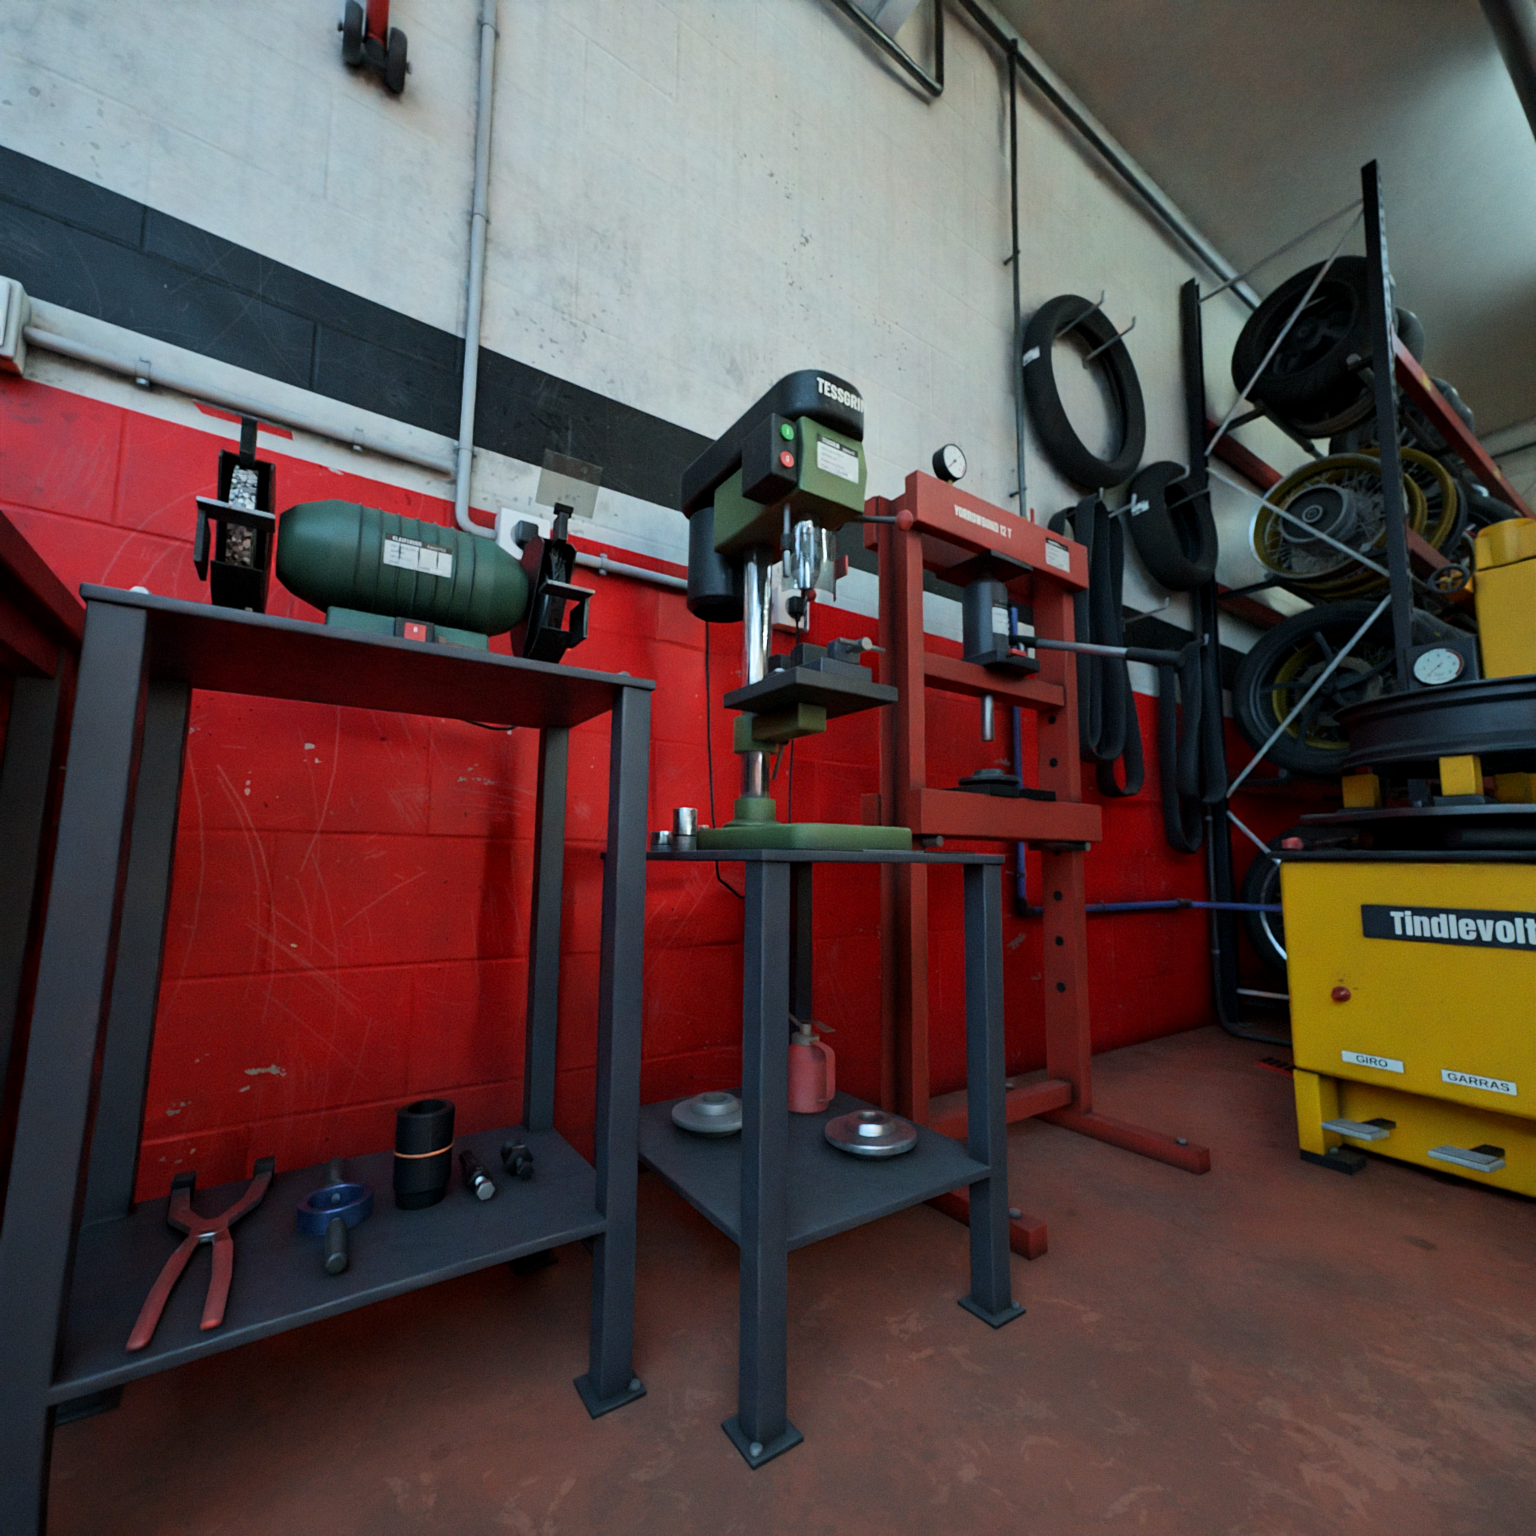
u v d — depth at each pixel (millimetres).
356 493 1107
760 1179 702
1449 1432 725
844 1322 867
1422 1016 1247
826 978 1557
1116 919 2238
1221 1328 872
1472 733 1293
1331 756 2434
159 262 995
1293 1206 1187
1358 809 1553
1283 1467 677
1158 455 2677
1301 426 2783
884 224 1887
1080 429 2371
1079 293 2442
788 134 1712
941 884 1792
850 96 1850
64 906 537
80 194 954
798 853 759
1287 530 2600
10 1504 496
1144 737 2436
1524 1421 741
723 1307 893
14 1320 506
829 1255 1015
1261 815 2927
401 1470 657
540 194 1330
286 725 1028
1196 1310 905
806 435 977
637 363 1418
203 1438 694
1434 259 3213
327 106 1135
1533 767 1405
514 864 1197
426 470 1170
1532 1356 841
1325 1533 612
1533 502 4292
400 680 801
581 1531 599
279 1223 738
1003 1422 719
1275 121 2625
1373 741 1442
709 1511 618
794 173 1712
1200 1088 1805
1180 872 2499
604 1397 733
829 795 1607
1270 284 3333
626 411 1394
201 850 961
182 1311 599
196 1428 706
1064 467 2228
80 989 538
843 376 1750
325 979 1029
